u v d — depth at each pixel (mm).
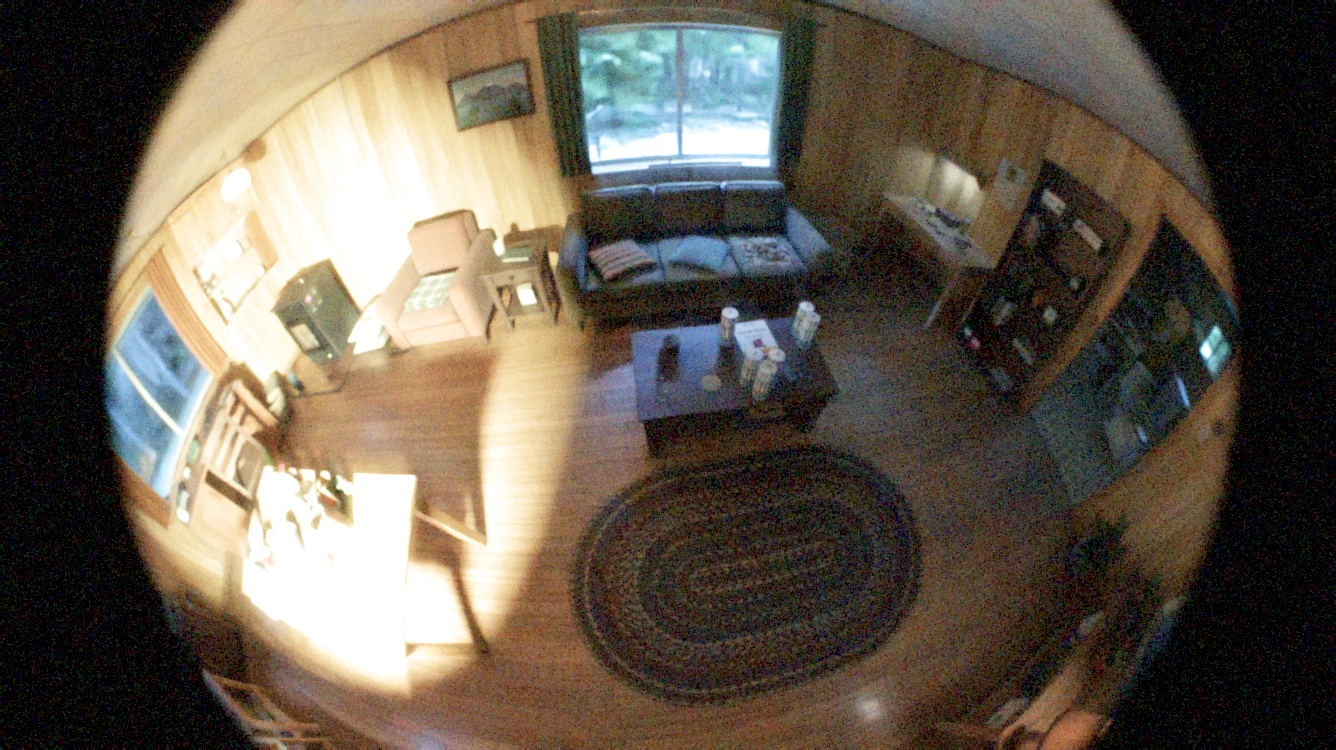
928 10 828
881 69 1809
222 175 843
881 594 1308
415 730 715
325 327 2139
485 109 1822
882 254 3308
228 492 1133
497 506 1674
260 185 1363
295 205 1722
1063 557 1097
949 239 2199
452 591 1329
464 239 2297
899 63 1739
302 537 760
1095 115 607
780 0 1441
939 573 1321
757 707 1011
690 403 1610
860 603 1297
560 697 1037
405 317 2086
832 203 2828
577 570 1472
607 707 1023
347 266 2407
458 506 1652
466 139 1956
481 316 2282
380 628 634
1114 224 815
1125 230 697
